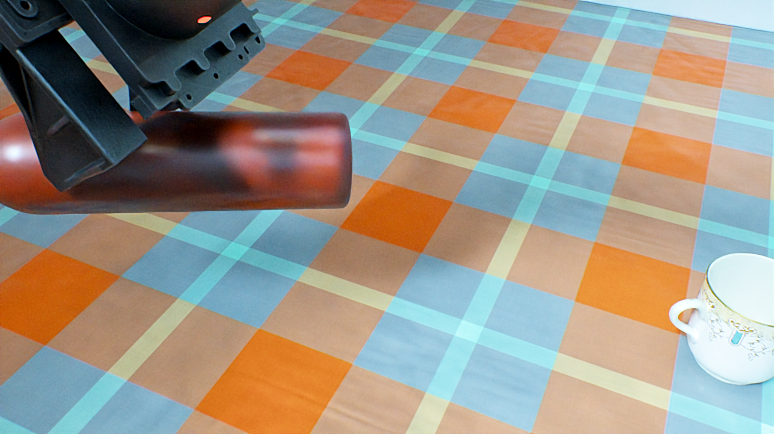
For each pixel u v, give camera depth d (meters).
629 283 0.518
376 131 0.676
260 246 0.543
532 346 0.469
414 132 0.676
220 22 0.298
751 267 0.451
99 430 0.415
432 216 0.575
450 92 0.738
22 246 0.539
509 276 0.521
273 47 0.814
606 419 0.426
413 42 0.830
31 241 0.544
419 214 0.577
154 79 0.263
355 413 0.426
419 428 0.418
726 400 0.438
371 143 0.659
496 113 0.706
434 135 0.672
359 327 0.480
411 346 0.467
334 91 0.736
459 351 0.465
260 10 0.896
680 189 0.610
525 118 0.699
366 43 0.826
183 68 0.282
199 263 0.527
